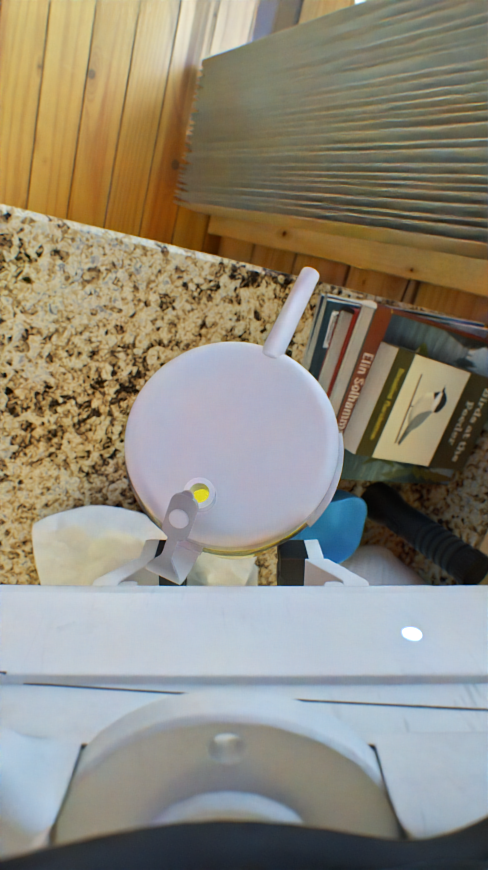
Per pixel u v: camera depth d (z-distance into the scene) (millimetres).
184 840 51
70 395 492
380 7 779
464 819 86
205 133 1211
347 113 830
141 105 1239
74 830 94
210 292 517
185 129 1306
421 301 874
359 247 952
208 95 1222
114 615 137
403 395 573
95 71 1170
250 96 1070
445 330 601
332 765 90
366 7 792
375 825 94
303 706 93
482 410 650
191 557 180
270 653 123
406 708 111
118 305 480
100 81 1182
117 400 516
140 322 496
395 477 664
